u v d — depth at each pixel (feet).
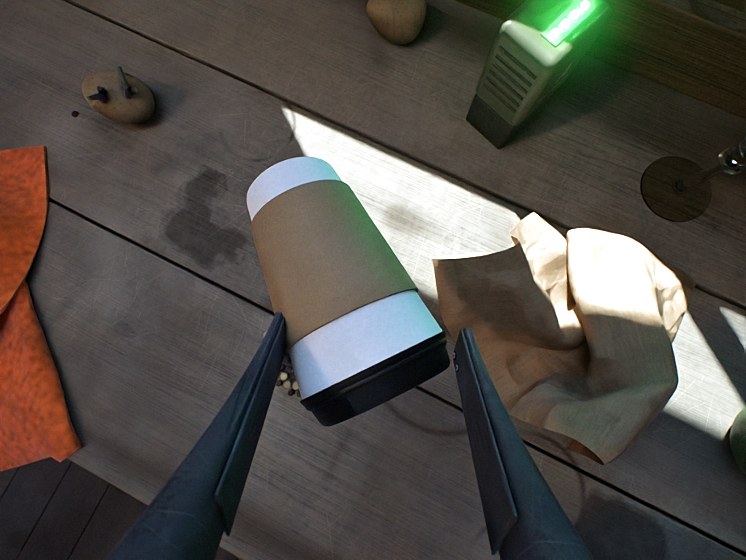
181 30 1.285
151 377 1.117
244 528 1.050
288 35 1.273
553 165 1.185
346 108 1.229
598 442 0.769
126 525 3.664
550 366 1.067
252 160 1.210
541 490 0.293
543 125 1.206
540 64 0.831
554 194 1.171
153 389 1.112
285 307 0.459
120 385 1.116
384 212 1.175
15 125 1.247
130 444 1.090
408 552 1.032
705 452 1.052
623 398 0.801
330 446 1.077
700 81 1.144
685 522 1.035
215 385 1.110
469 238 1.157
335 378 0.413
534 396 0.966
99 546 3.641
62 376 1.123
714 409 1.068
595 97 1.216
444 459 1.065
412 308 0.455
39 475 3.749
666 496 1.038
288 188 0.486
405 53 1.254
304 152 1.210
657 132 1.194
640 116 1.203
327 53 1.260
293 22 1.280
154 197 1.199
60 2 1.313
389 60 1.251
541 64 0.830
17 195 1.188
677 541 1.022
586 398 0.966
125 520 3.671
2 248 1.120
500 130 1.110
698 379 1.081
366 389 0.406
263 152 1.214
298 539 1.043
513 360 1.096
